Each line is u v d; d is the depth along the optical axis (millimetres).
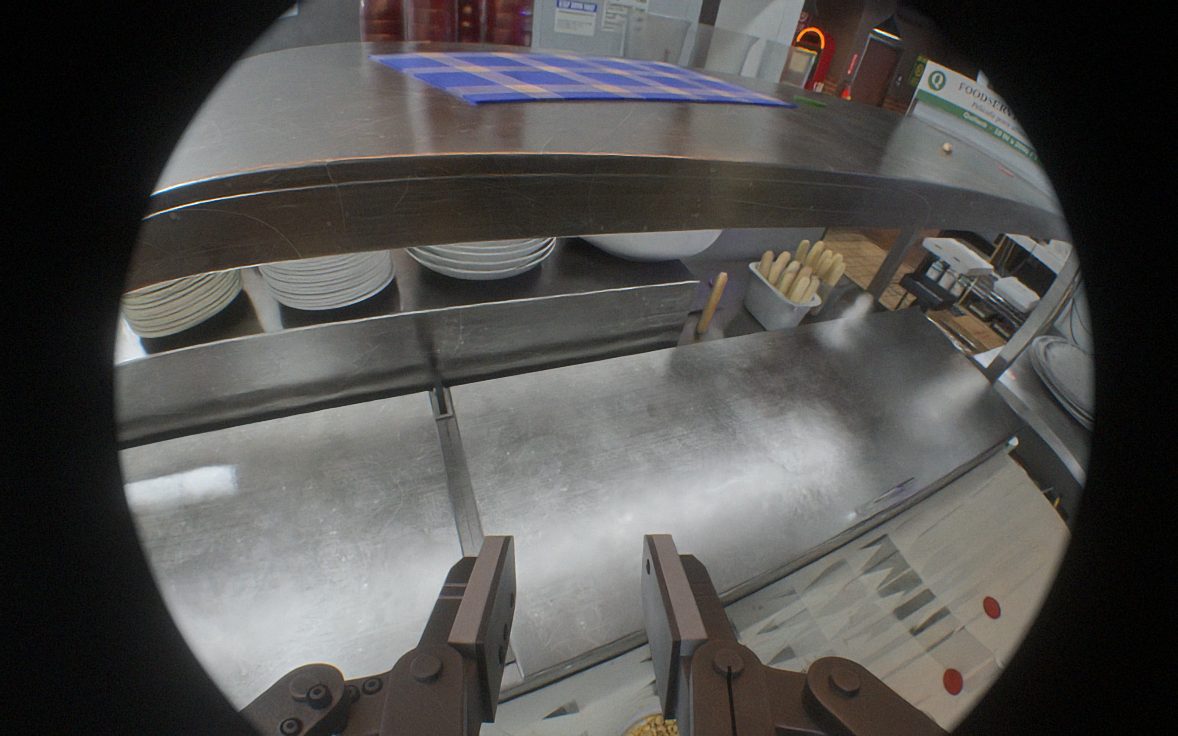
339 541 459
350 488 499
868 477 665
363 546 461
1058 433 1160
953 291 3525
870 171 296
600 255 730
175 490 442
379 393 619
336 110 216
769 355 805
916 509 754
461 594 89
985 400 868
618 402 663
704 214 260
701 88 432
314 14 1601
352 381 584
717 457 634
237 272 499
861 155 336
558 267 681
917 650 564
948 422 792
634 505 560
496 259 563
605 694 488
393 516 490
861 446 705
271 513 459
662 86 396
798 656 547
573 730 456
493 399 622
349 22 1706
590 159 208
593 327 699
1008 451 1214
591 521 535
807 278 854
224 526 436
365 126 198
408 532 482
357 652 395
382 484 511
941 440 755
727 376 747
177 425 504
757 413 705
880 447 712
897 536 706
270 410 558
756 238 1181
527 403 629
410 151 178
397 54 366
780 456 658
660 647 85
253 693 342
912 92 6344
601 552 513
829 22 5556
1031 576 669
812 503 614
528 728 450
